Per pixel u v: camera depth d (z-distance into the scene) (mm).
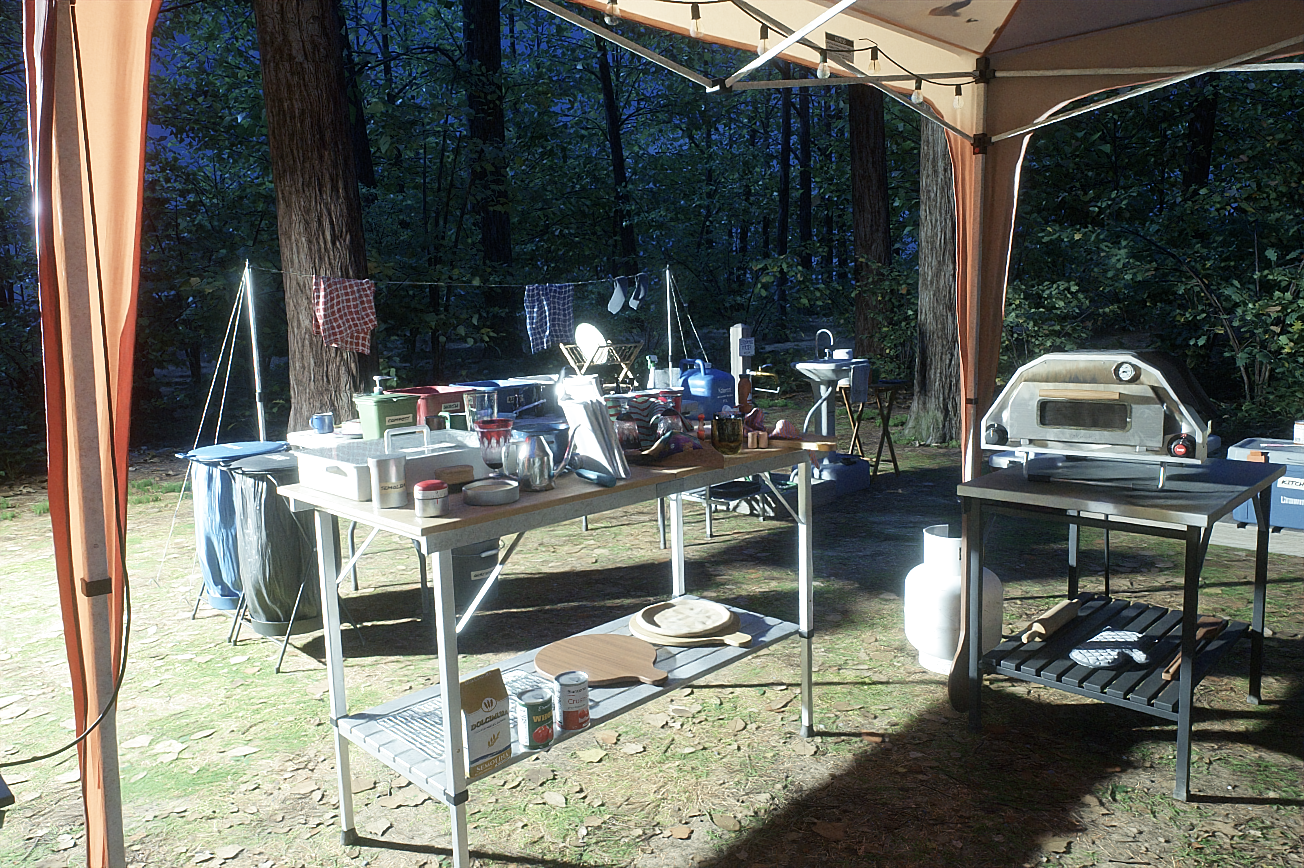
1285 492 4182
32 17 1305
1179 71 2934
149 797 2381
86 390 1407
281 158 6416
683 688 2939
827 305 14317
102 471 1489
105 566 1448
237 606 3594
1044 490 2386
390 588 4119
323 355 6633
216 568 3584
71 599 1395
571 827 2179
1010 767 2388
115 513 1485
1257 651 2684
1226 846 2020
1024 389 2390
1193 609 2145
